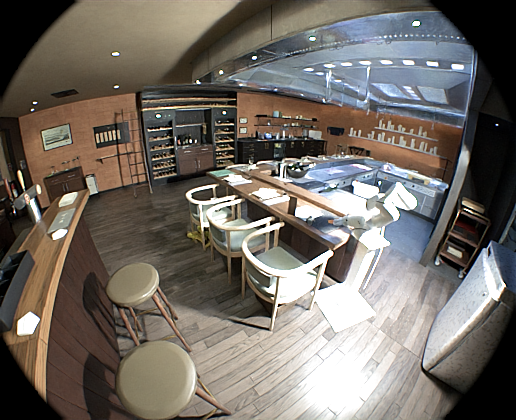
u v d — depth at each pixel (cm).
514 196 94.6
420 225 305.0
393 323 140.5
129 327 93.2
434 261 204.5
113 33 101.5
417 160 518.0
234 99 499.9
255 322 154.7
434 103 199.6
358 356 119.2
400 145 535.7
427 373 90.6
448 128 398.2
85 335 74.2
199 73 209.5
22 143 256.1
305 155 747.4
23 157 263.1
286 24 92.2
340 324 146.9
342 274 185.3
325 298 174.6
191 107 433.4
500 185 138.3
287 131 722.6
